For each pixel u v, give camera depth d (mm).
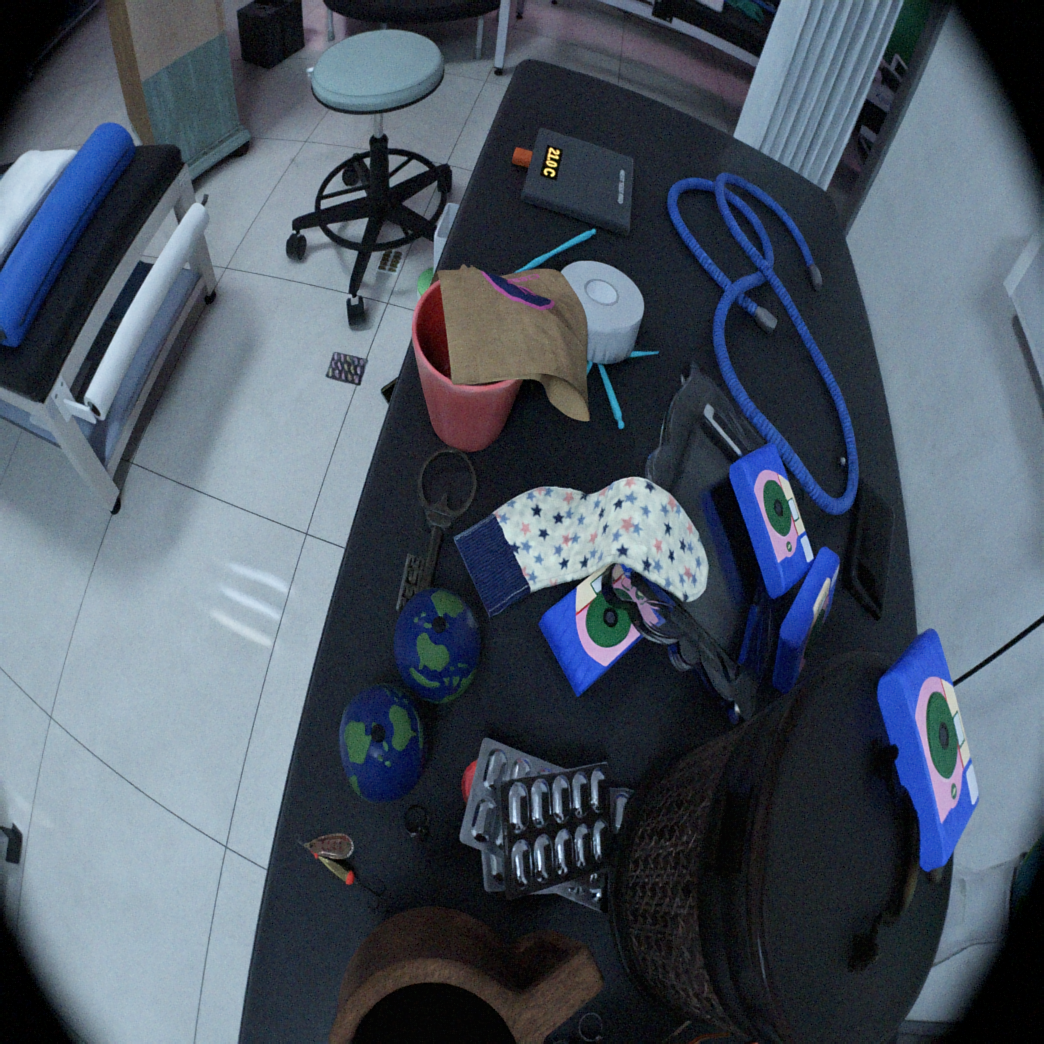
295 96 1928
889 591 529
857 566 520
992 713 432
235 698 1057
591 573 455
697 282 661
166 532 1166
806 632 426
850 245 956
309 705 417
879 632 507
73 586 1064
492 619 461
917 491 677
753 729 283
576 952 228
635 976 338
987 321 516
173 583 1124
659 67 2428
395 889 369
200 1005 784
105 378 901
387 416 534
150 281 1002
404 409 527
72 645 1010
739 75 2638
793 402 610
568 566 474
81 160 876
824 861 214
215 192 1646
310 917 349
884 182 810
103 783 914
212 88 1460
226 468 1254
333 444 1319
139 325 976
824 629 499
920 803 223
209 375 1349
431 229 1495
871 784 235
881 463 601
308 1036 310
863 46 718
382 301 1511
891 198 786
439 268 613
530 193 658
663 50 2551
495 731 426
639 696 453
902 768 237
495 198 668
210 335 1400
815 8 703
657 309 627
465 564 475
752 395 601
